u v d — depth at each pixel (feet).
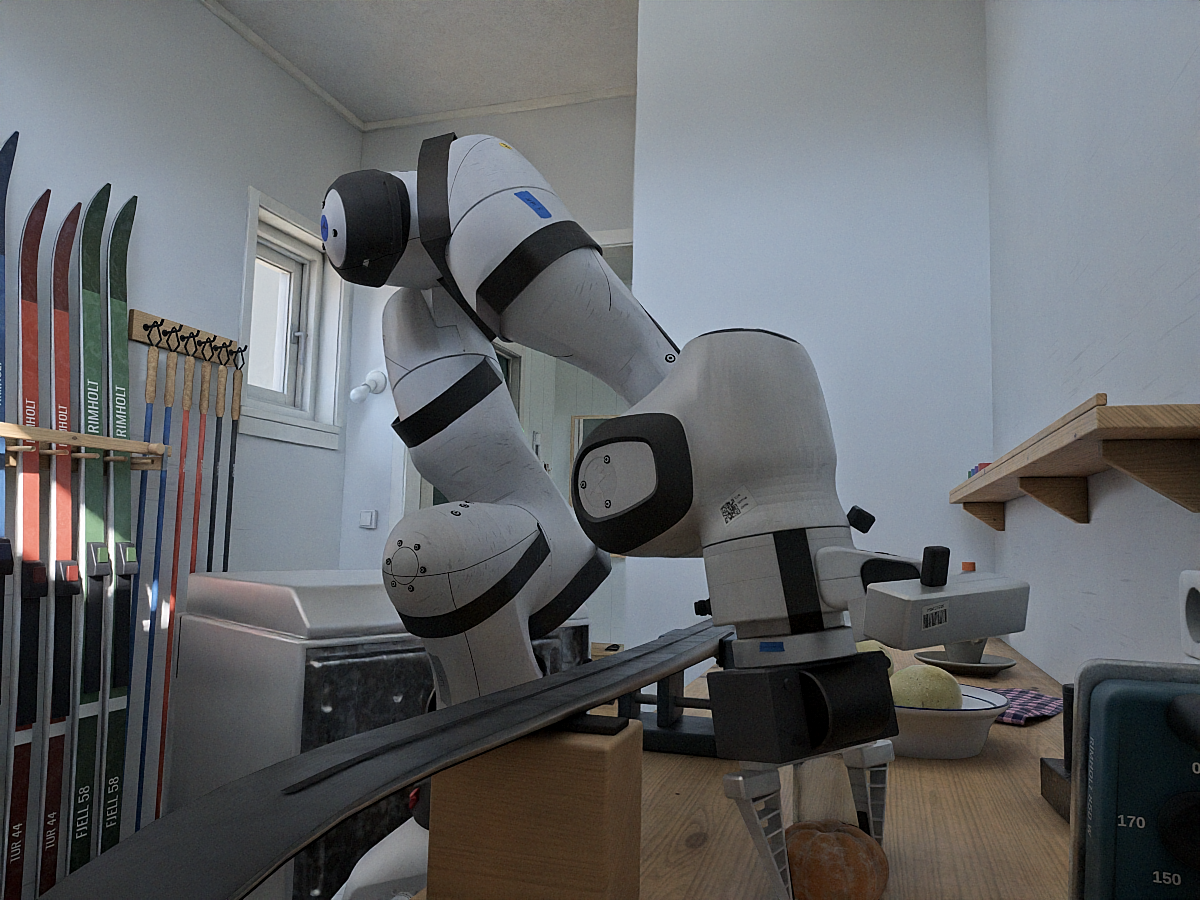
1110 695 1.348
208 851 0.668
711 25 7.317
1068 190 3.877
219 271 8.216
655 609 6.971
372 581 5.811
